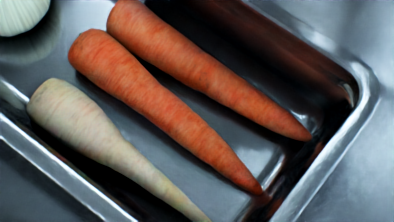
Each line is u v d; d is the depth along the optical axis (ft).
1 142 1.592
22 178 1.558
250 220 1.472
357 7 1.713
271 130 1.544
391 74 1.642
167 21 1.675
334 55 1.426
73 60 1.568
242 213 1.499
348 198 1.529
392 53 1.663
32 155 1.353
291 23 1.456
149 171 1.477
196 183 1.534
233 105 1.548
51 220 1.521
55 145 1.538
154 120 1.528
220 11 1.547
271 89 1.599
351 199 1.528
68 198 1.539
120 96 1.543
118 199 1.423
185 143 1.511
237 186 1.530
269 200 1.475
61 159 1.404
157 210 1.504
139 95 1.521
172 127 1.512
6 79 1.638
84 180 1.335
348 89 1.450
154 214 1.493
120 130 1.585
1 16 1.566
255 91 1.544
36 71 1.645
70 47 1.572
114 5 1.592
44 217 1.524
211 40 1.635
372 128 1.591
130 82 1.525
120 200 1.441
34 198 1.540
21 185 1.552
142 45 1.574
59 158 1.404
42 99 1.494
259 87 1.609
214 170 1.545
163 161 1.555
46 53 1.663
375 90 1.395
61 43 1.673
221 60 1.635
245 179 1.501
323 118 1.543
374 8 1.711
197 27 1.641
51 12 1.706
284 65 1.533
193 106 1.605
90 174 1.501
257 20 1.496
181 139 1.511
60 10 1.708
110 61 1.536
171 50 1.559
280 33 1.474
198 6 1.587
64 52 1.663
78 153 1.506
